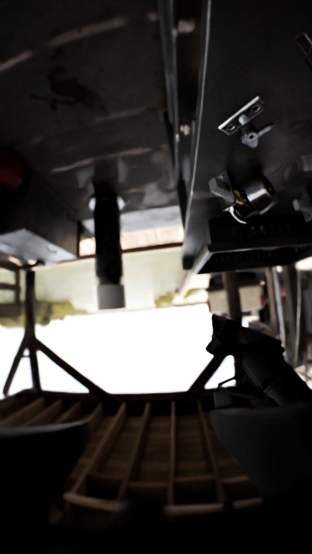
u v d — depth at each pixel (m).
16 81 0.551
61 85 0.632
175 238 2.823
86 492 1.215
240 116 0.157
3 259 2.826
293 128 0.168
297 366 2.372
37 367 3.233
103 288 1.482
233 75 0.118
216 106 0.152
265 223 0.403
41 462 0.062
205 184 0.288
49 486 0.060
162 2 0.236
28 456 0.057
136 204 1.802
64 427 0.084
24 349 3.145
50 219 1.383
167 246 3.016
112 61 0.566
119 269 1.546
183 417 2.606
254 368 0.242
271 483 0.051
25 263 3.207
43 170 1.169
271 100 0.137
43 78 0.577
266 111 0.151
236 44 0.090
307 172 0.245
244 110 0.150
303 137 0.178
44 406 2.951
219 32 0.082
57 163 1.133
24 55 0.451
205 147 0.210
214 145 0.206
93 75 0.617
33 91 0.624
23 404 2.883
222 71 0.115
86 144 1.022
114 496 1.243
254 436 0.067
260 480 0.058
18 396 3.070
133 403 2.822
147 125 0.938
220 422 0.097
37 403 2.800
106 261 1.508
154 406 2.778
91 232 2.323
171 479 1.224
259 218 0.407
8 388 3.087
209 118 0.167
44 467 0.062
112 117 0.861
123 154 1.149
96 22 0.395
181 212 0.761
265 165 0.239
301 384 0.189
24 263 3.199
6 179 0.945
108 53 0.528
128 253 3.079
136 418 2.704
